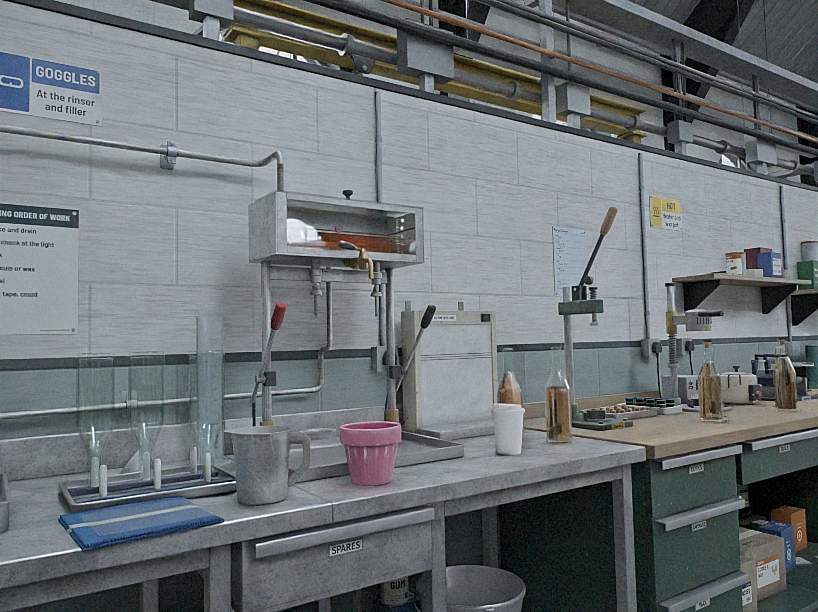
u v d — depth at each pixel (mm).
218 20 1990
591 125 3804
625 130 3910
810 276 3764
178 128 1848
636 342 2961
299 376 2012
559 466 1622
